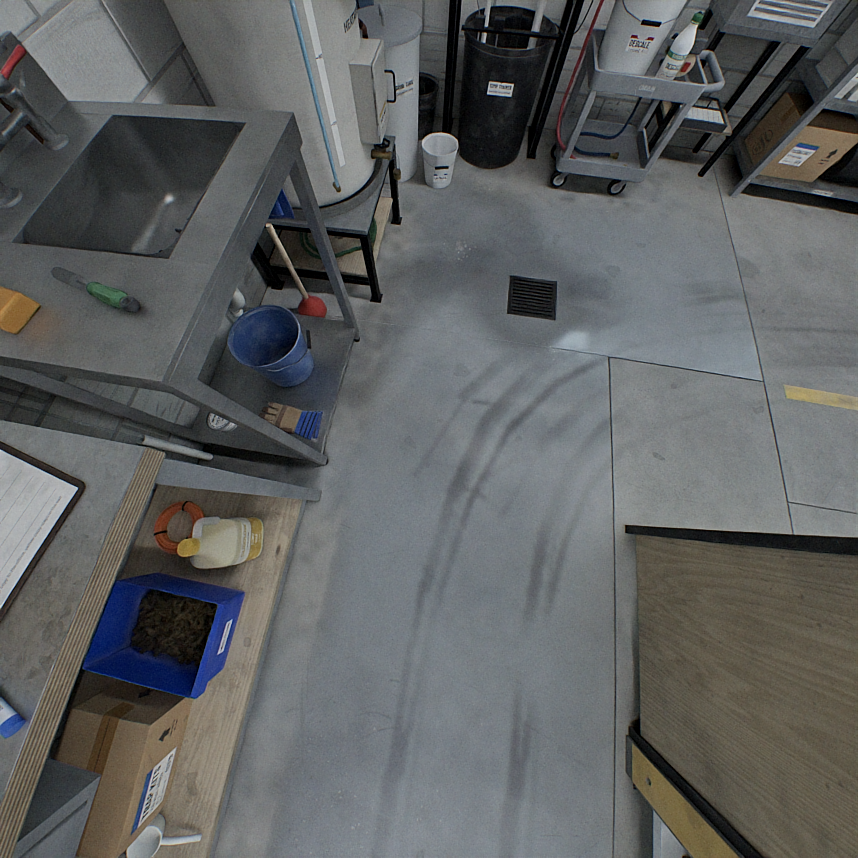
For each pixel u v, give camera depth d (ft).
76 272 1.648
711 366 4.706
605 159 5.551
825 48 4.614
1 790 0.958
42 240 1.861
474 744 3.282
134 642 3.008
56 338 1.514
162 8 2.725
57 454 1.325
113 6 2.351
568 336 4.884
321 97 2.841
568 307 5.059
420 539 3.952
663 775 2.736
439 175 5.678
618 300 5.101
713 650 2.573
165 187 2.572
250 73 2.554
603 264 5.345
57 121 2.103
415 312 5.041
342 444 4.352
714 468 4.207
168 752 2.638
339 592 3.766
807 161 5.195
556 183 5.855
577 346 4.826
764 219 5.711
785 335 4.883
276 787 3.171
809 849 1.699
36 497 1.251
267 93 2.691
